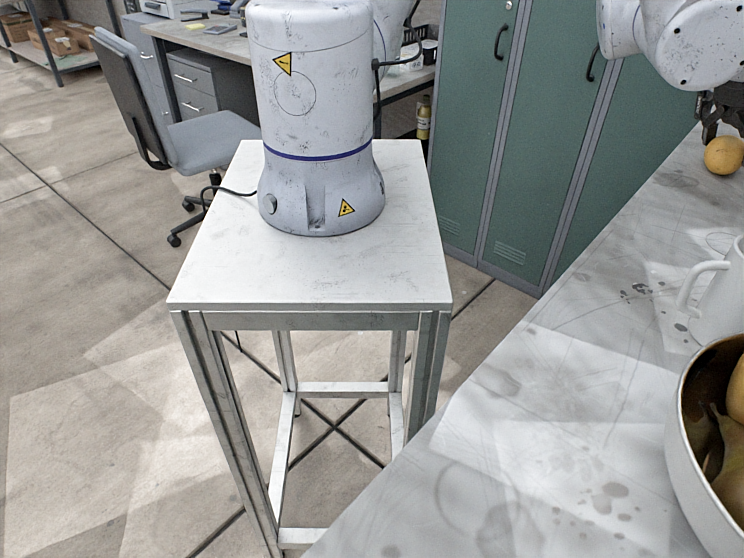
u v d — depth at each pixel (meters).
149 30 2.339
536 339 0.504
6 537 1.207
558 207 1.634
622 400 0.445
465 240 2.001
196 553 1.195
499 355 0.488
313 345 1.724
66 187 2.609
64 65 3.875
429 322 0.599
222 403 0.714
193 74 2.410
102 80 4.025
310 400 1.543
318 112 0.580
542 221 1.705
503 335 1.760
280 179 0.657
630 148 1.380
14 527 1.227
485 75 1.576
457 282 1.988
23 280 2.001
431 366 0.658
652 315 0.531
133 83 1.552
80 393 1.559
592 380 0.463
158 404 1.529
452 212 1.974
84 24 4.395
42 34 3.637
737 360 0.419
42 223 2.335
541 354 0.488
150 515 1.259
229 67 2.357
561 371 0.471
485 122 1.664
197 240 0.673
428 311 0.587
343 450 1.408
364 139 0.642
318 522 1.249
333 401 1.540
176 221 2.342
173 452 1.401
